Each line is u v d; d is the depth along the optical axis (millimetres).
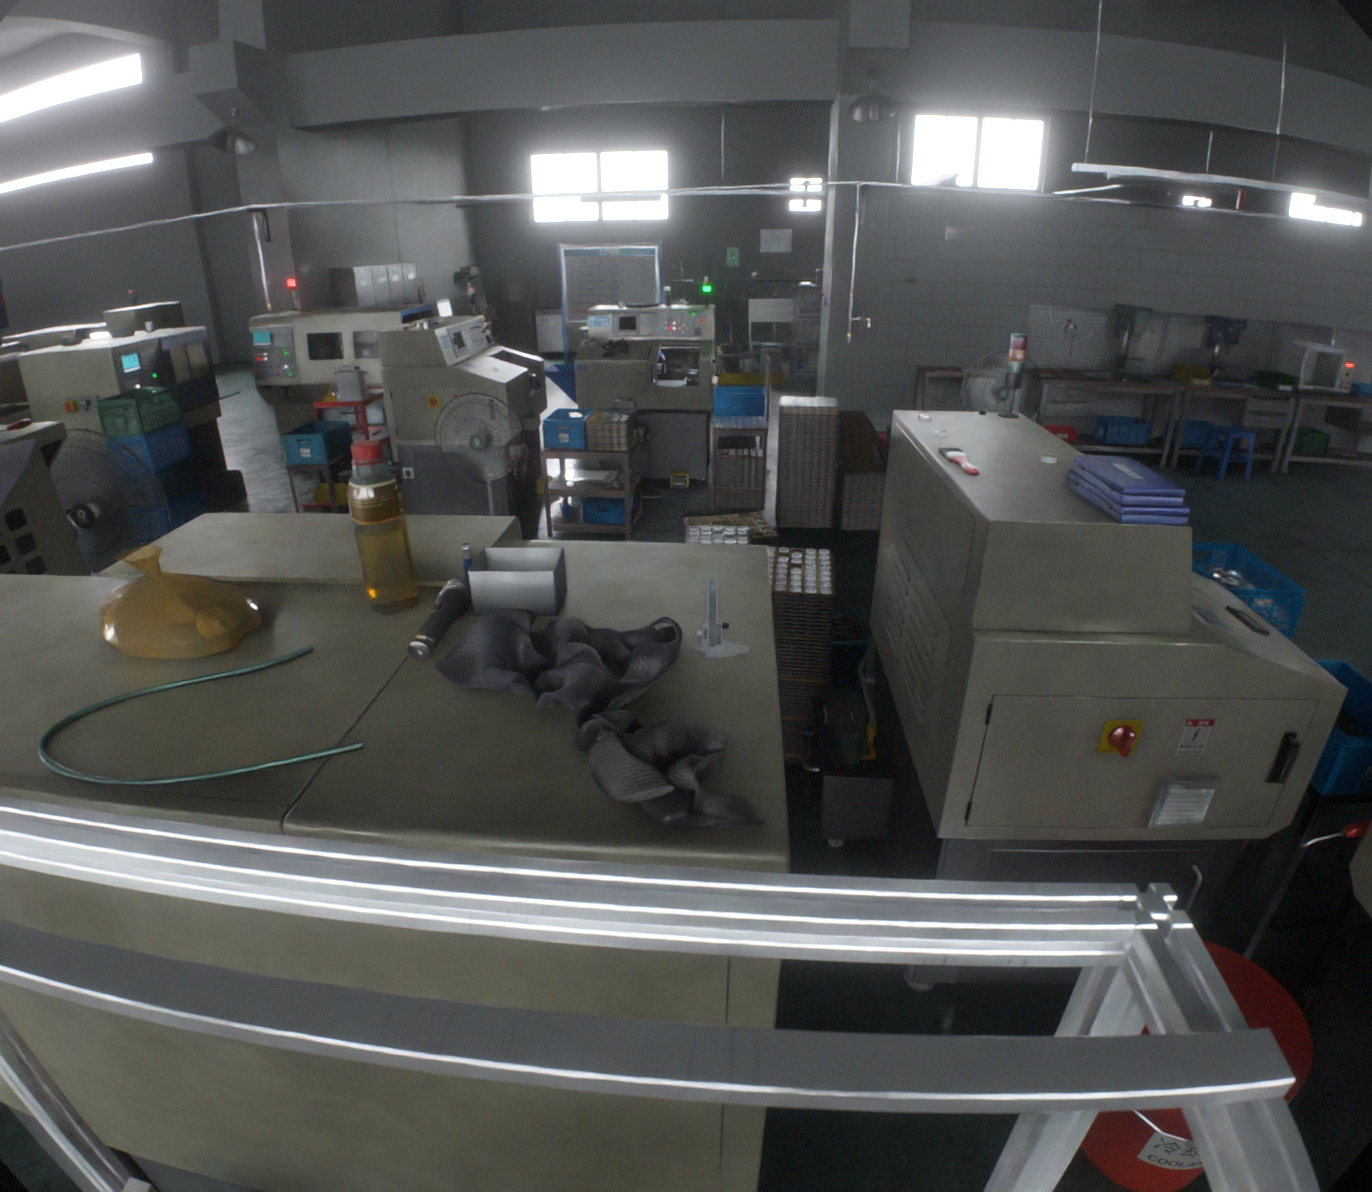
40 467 2122
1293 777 1649
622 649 926
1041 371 7190
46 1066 971
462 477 5522
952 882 499
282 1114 912
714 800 650
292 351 6616
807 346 11084
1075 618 1569
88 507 2909
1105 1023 497
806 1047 377
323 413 6989
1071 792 1711
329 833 678
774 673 914
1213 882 1838
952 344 7351
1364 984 1478
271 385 6738
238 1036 386
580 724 801
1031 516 1514
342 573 1154
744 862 649
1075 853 1825
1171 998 407
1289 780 1654
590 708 817
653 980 718
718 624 1018
